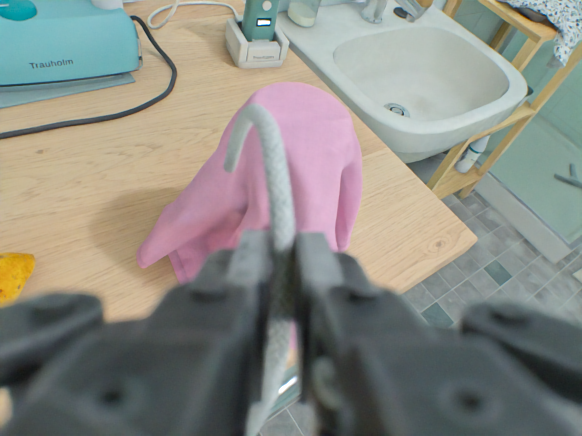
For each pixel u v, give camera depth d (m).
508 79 0.952
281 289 0.095
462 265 1.713
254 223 0.320
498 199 1.933
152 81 0.592
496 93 0.979
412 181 0.588
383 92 1.046
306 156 0.280
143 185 0.481
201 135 0.550
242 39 0.626
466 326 0.054
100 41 0.529
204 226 0.367
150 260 0.391
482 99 1.021
